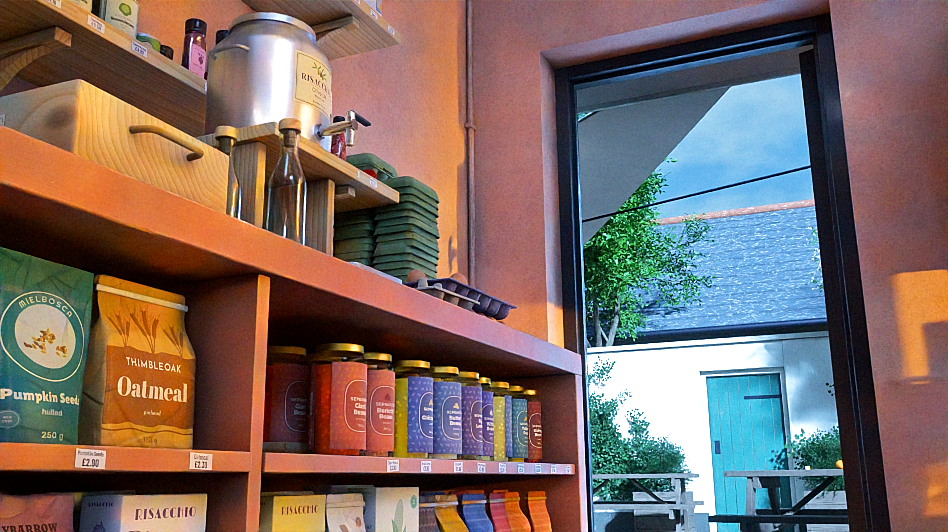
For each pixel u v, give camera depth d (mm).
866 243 2447
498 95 3038
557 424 1845
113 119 805
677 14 2827
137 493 940
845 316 2600
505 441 1633
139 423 840
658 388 11084
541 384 1878
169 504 835
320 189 1368
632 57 3025
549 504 1816
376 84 2451
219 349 936
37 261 763
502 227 2923
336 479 2034
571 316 2916
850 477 2597
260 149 1215
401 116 2568
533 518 1728
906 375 2336
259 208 1199
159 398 867
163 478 930
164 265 900
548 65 3086
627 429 11135
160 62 1363
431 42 2814
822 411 10247
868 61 2549
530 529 1699
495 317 1812
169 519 833
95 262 884
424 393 1345
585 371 2891
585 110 3501
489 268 2911
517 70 3028
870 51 2553
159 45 1464
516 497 1718
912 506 2266
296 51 1285
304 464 966
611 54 3038
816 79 2876
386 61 2520
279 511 1000
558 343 2861
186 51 1479
